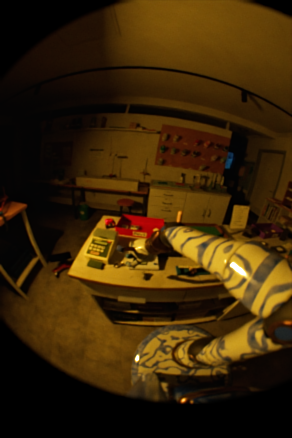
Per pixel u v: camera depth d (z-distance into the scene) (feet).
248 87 3.883
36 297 1.738
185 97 6.387
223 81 3.910
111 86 4.758
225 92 4.921
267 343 0.202
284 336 0.166
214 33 1.252
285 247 2.915
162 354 0.736
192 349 0.589
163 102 7.009
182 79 4.285
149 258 1.290
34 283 2.178
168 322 2.646
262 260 0.416
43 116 7.082
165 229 1.092
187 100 6.825
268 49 1.318
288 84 2.578
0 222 1.285
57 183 5.979
